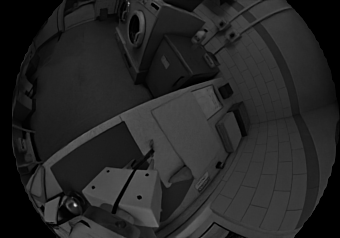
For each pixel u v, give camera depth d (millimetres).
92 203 73
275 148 393
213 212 361
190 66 631
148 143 388
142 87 1344
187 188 432
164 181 385
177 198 393
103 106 1017
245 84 747
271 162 343
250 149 576
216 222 289
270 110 632
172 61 714
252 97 746
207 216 341
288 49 220
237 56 660
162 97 463
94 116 937
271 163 338
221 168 526
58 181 135
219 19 525
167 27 558
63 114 682
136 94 1280
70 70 739
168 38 592
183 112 506
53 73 526
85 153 246
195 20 549
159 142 413
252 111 807
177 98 502
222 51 743
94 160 261
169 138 435
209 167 538
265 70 517
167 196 372
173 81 836
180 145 458
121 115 351
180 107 502
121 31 929
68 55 674
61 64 611
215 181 505
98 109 977
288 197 108
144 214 75
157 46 767
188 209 393
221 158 613
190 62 644
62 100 677
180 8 412
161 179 381
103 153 286
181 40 671
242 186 362
